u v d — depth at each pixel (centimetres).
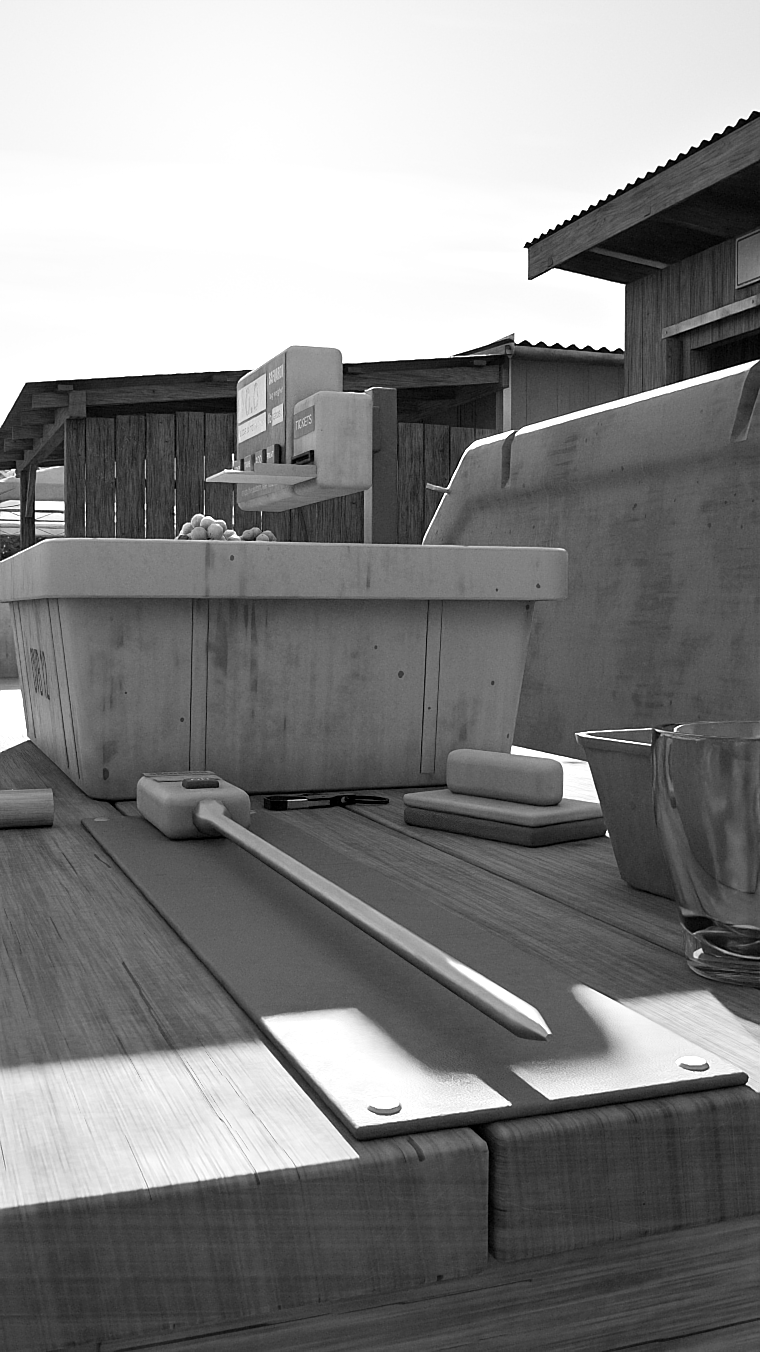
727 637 139.0
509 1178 34.3
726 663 138.6
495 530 197.0
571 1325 36.2
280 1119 35.2
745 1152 36.9
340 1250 32.4
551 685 174.7
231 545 91.4
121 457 646.5
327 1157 32.7
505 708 103.5
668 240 589.0
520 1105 35.2
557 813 77.1
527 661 182.1
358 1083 36.8
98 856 73.1
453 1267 33.5
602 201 550.6
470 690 102.1
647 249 603.3
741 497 139.5
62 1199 30.2
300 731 97.8
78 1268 30.2
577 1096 35.8
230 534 108.2
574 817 78.0
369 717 99.5
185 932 54.2
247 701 96.1
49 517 1815.7
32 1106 36.0
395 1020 42.5
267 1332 33.1
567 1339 36.2
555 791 78.7
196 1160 32.5
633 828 63.2
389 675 99.6
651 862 62.6
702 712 141.7
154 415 651.2
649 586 154.7
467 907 60.7
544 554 99.8
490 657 102.2
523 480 187.4
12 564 113.0
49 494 1259.2
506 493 192.9
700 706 142.2
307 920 56.4
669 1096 36.9
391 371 686.2
